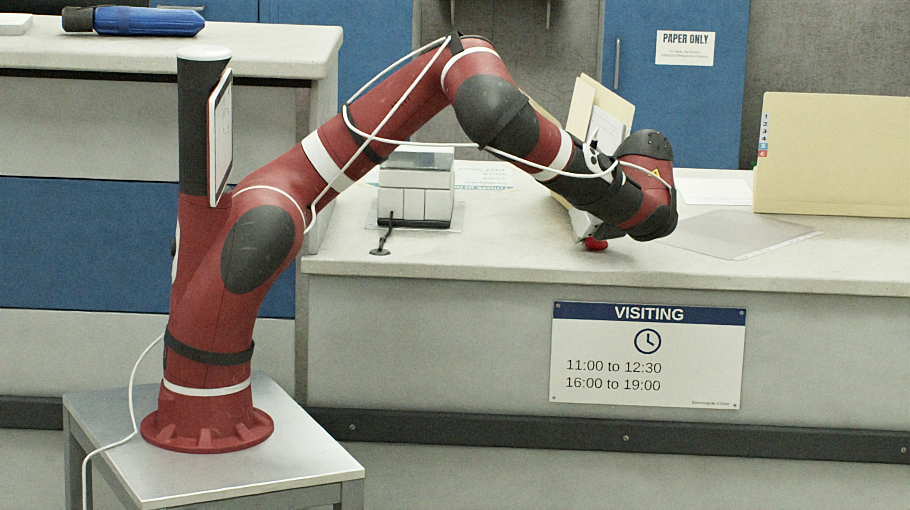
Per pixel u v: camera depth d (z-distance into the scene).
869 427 3.550
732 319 3.498
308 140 3.208
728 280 3.460
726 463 3.580
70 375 3.578
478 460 3.596
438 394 3.563
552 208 3.851
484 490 3.613
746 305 3.493
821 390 3.533
